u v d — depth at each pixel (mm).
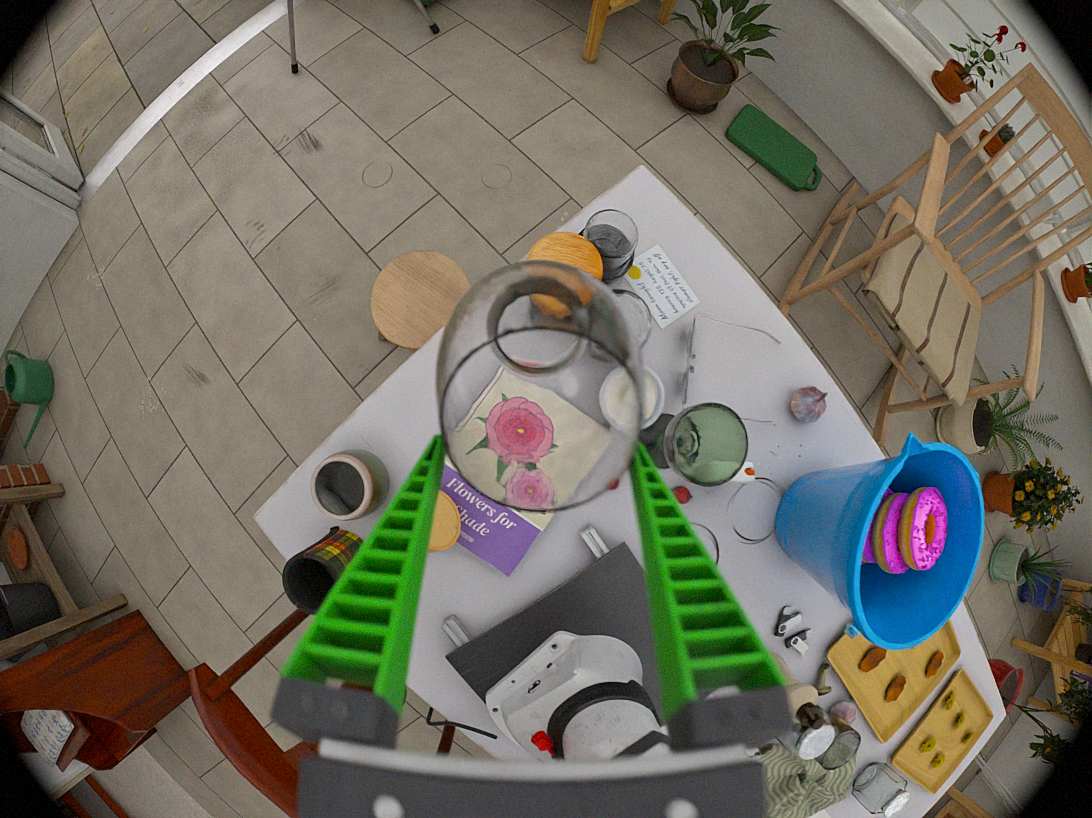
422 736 1255
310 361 1308
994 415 1160
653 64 1430
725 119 1430
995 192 933
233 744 425
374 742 83
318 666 105
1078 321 842
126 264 1285
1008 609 1399
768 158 1392
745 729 85
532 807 70
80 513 1217
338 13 1385
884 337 1415
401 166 1357
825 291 1409
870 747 610
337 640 111
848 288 1416
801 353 639
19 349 1226
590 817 68
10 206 875
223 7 1365
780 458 628
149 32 1340
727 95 1439
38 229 1079
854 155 1376
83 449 1234
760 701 91
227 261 1309
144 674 1028
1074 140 518
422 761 84
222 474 1271
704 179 1407
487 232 1357
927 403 1112
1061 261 850
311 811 64
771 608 615
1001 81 702
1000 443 1434
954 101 826
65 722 626
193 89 1336
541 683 524
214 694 451
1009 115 635
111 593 1208
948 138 813
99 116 1304
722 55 1183
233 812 1170
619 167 1393
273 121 1345
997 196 935
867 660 614
